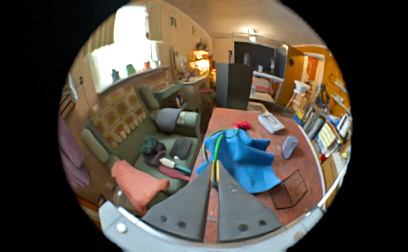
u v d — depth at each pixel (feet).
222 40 8.711
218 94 4.070
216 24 4.084
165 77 3.471
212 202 0.554
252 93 6.438
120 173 0.842
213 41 9.148
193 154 2.029
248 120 1.354
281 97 6.424
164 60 3.007
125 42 1.058
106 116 1.098
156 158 1.640
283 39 3.055
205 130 4.649
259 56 5.008
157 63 2.393
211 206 0.526
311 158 0.583
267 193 0.520
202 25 4.305
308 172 0.472
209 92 4.793
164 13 1.219
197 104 4.445
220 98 3.980
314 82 3.646
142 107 2.110
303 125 3.777
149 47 2.049
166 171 1.596
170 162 1.668
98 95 0.909
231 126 1.266
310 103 2.112
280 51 3.260
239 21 2.978
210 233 0.329
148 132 2.370
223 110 1.630
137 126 1.988
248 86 3.235
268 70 5.554
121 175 0.824
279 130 1.039
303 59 2.599
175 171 1.606
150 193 0.765
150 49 2.149
